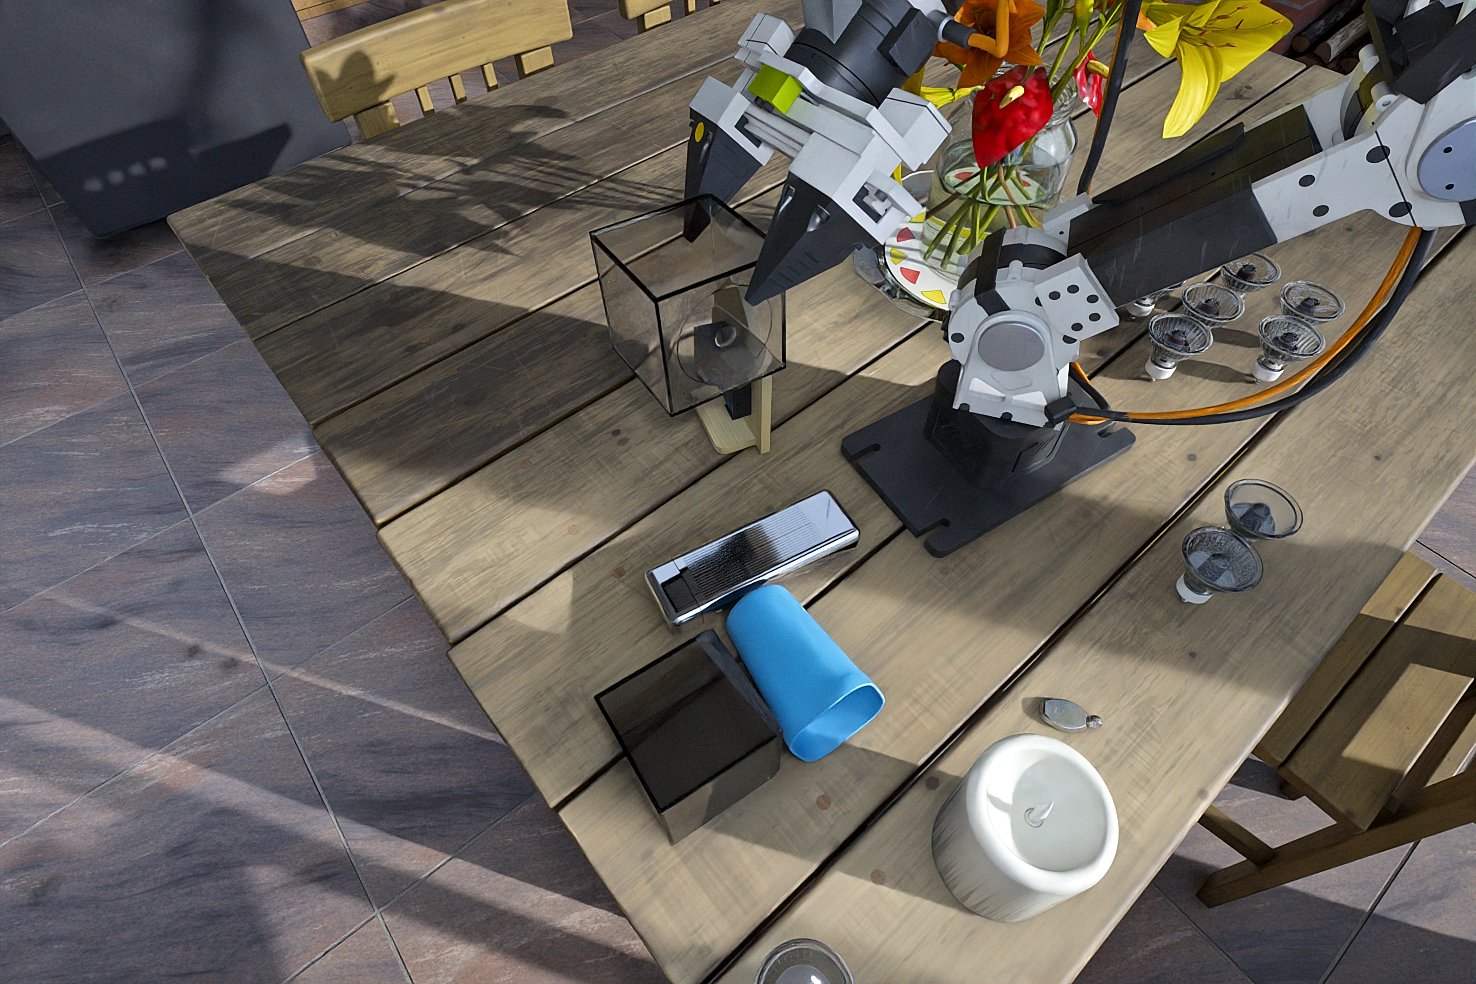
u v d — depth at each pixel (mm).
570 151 913
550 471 637
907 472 618
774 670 476
